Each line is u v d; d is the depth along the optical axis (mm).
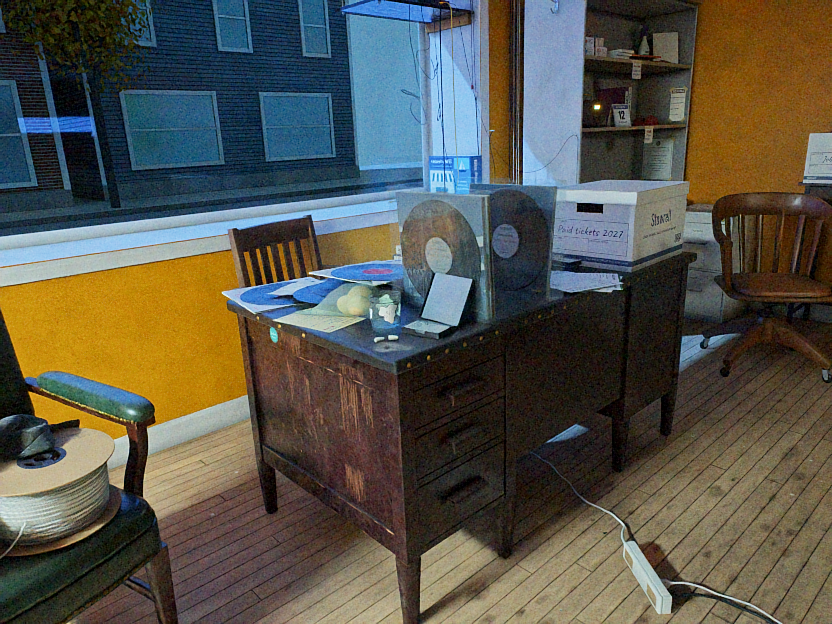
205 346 2589
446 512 1553
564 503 2054
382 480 1501
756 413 2630
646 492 2096
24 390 1587
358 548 1873
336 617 1606
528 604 1621
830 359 3185
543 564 1769
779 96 3689
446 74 3603
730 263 3207
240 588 1726
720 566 1730
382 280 1796
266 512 2076
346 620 1594
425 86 3735
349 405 1537
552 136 3370
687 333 3678
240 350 2707
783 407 2674
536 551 1825
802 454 2292
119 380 2370
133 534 1332
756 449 2340
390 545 1527
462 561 1796
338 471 1656
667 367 2337
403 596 1533
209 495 2192
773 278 2957
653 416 2643
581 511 2007
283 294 1846
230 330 2655
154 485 2272
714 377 3022
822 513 1944
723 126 3959
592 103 3424
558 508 2028
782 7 3577
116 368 2354
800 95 3609
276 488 2218
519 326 1578
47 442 1314
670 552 1796
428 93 3745
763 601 1597
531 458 2346
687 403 2753
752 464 2239
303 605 1652
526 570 1749
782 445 2361
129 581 1533
